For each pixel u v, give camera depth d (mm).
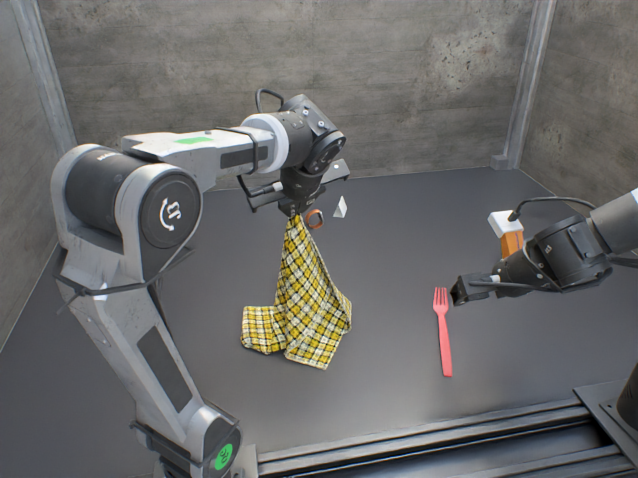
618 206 520
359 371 780
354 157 1393
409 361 797
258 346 813
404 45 1256
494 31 1283
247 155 424
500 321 880
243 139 417
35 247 1006
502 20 1272
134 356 363
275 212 1247
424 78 1312
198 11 1123
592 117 1154
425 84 1321
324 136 518
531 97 1360
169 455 477
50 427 693
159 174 311
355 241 1122
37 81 1097
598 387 703
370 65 1265
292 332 787
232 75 1211
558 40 1243
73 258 344
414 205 1274
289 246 764
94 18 1090
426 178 1421
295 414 709
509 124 1434
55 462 646
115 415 710
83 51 1119
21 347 832
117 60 1143
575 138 1219
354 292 957
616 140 1089
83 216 341
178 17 1121
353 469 630
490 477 592
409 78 1304
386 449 625
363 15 1198
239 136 417
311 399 732
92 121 1203
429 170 1464
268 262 1050
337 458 615
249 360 802
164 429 456
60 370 786
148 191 307
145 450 660
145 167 325
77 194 332
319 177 606
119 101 1191
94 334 366
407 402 726
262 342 823
